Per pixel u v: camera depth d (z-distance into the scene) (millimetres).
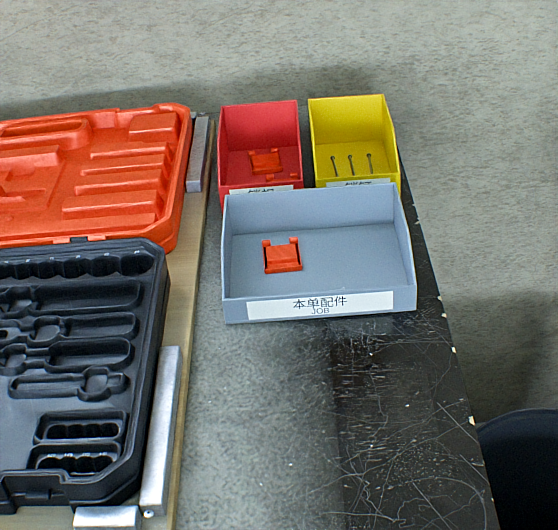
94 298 824
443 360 758
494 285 1482
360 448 679
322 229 947
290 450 684
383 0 1156
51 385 702
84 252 859
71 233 900
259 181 1049
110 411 665
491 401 1671
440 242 1421
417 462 661
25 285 819
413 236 927
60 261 856
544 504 1286
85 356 748
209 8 1160
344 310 818
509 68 1221
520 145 1304
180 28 1178
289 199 923
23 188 1018
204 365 779
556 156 1317
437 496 630
